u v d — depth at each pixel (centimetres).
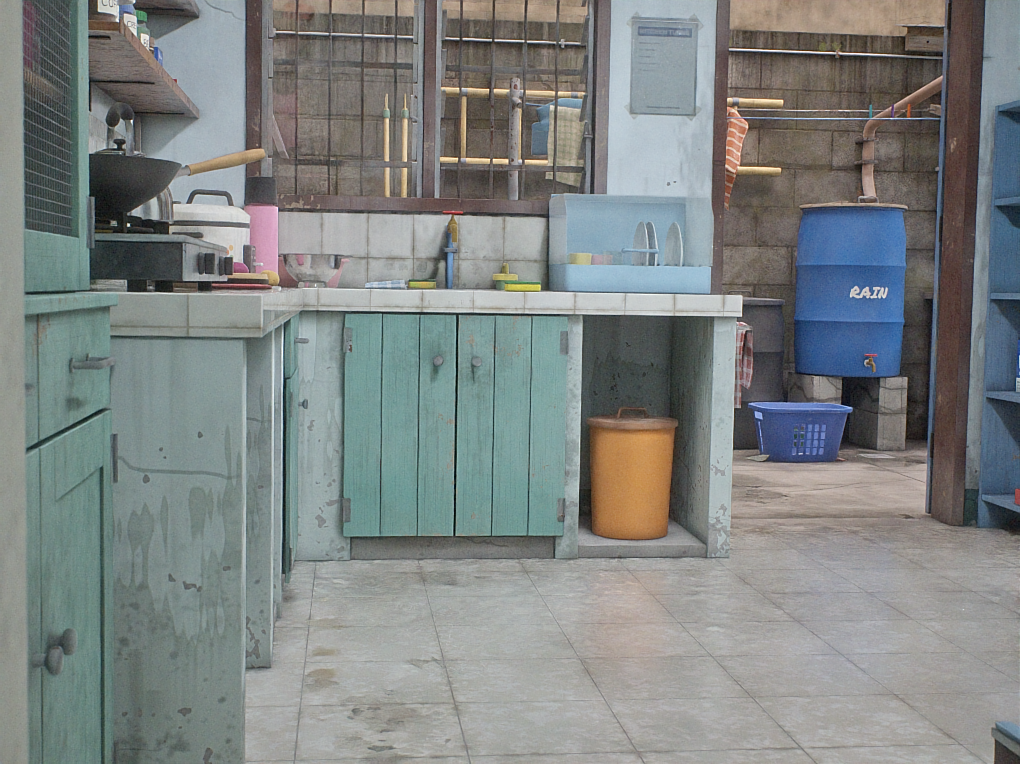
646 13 449.4
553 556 406.3
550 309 396.7
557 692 272.8
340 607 340.7
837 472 608.3
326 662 291.4
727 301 402.7
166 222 254.0
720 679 283.7
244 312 199.6
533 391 398.9
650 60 450.5
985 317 471.0
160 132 434.1
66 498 159.4
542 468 400.9
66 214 174.0
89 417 174.8
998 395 459.4
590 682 280.0
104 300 176.3
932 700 271.7
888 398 692.8
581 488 458.9
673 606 347.9
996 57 464.5
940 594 366.9
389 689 272.8
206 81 434.6
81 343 165.3
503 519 400.7
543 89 711.4
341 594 354.9
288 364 330.5
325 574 378.7
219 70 434.8
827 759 236.5
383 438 394.8
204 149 436.1
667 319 458.0
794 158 729.9
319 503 395.9
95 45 302.9
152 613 202.2
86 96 182.2
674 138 453.6
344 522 395.3
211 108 435.4
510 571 386.8
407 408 394.9
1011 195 464.1
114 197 213.1
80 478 164.9
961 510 474.3
